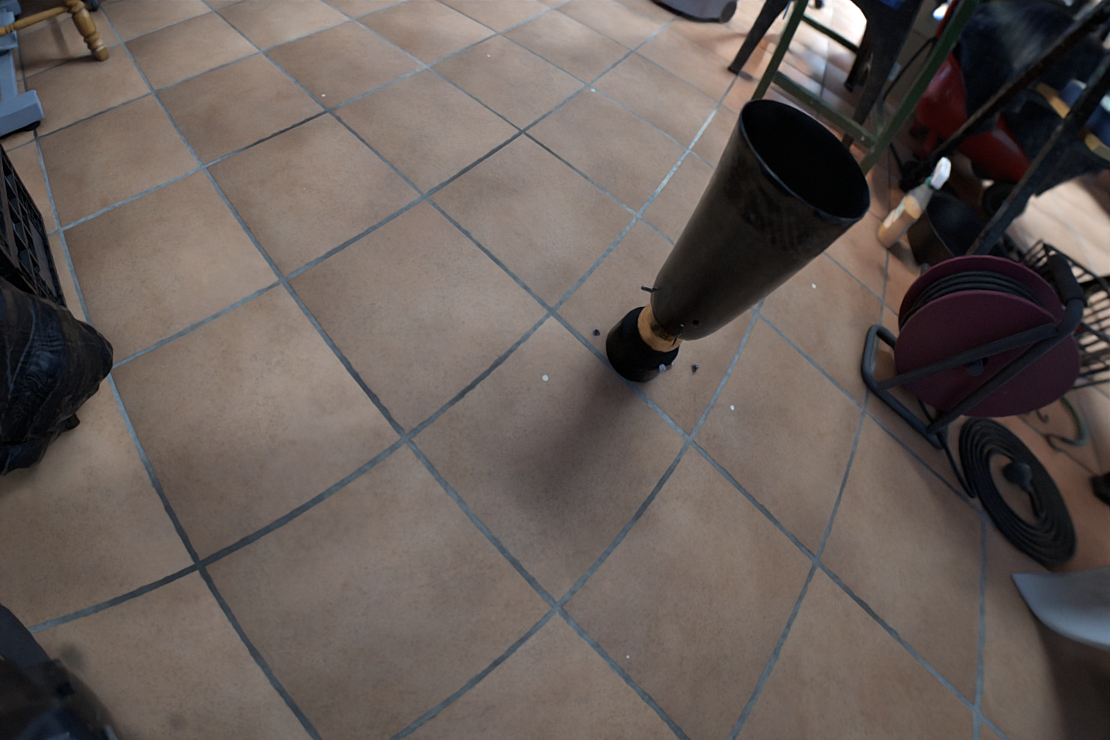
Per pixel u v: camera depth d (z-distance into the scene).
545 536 0.393
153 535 0.429
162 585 0.380
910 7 0.556
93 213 0.844
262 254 0.768
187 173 0.920
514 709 0.230
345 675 0.293
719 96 1.021
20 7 1.538
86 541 0.414
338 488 0.479
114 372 0.604
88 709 0.159
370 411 0.556
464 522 0.427
